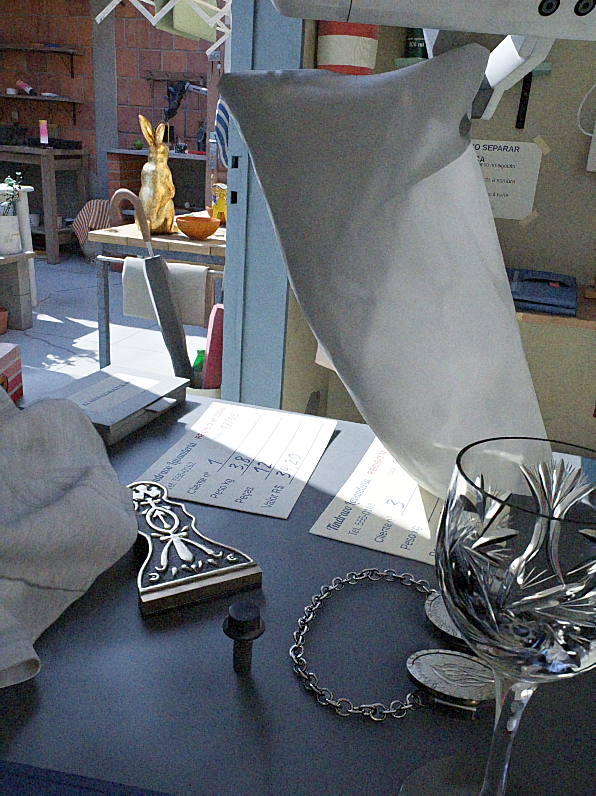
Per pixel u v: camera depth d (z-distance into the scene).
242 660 0.294
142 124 1.921
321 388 2.156
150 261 1.826
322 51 1.555
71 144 5.761
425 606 0.334
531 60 0.315
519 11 0.286
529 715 0.286
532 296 1.565
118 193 1.799
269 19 1.492
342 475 0.476
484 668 0.299
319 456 0.500
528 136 1.861
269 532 0.403
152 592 0.328
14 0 5.722
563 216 1.893
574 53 1.776
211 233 1.968
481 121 1.883
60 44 5.728
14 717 0.269
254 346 1.730
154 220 1.982
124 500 0.385
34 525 0.325
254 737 0.267
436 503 0.445
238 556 0.358
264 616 0.333
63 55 5.740
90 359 3.527
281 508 0.427
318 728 0.273
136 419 0.520
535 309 1.572
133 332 4.030
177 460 0.480
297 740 0.267
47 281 5.132
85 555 0.348
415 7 0.279
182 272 1.881
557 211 1.894
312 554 0.384
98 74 5.697
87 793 0.238
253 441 0.516
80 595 0.335
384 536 0.404
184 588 0.333
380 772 0.256
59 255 6.131
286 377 1.781
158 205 1.976
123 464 0.471
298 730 0.271
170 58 5.495
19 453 0.401
